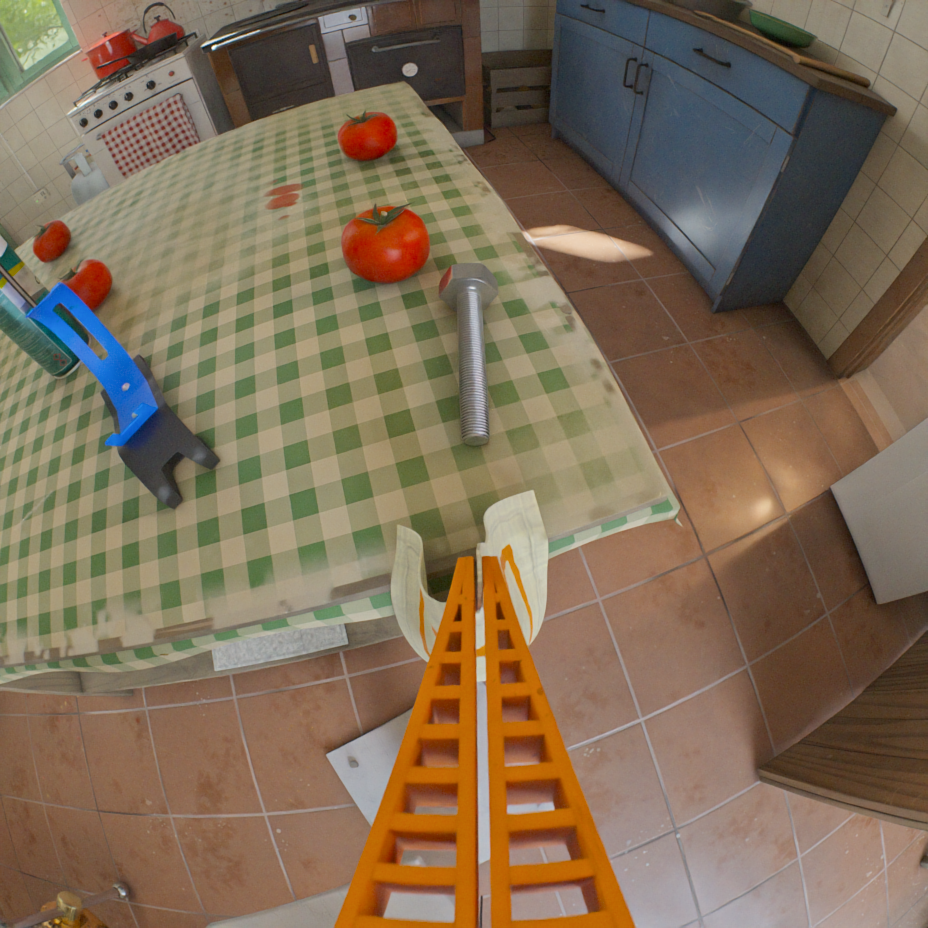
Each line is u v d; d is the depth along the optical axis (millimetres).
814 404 1125
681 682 846
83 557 256
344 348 317
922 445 634
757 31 720
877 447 1045
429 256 356
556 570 981
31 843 613
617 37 1030
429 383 298
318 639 750
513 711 76
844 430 1079
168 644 236
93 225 484
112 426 305
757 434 1093
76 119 1028
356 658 920
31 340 282
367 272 317
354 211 397
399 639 935
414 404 292
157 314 359
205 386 313
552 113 1699
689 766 758
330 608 244
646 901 617
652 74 1003
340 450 281
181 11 1120
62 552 258
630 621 918
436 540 252
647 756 782
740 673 836
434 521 257
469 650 84
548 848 708
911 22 317
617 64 1123
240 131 554
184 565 252
